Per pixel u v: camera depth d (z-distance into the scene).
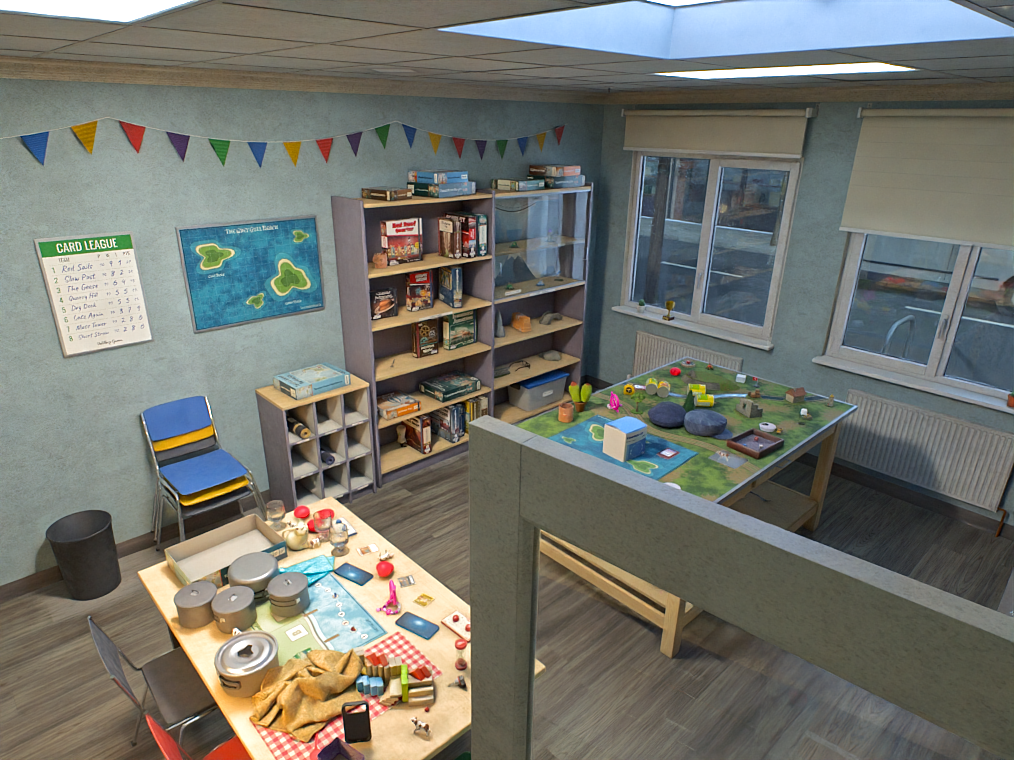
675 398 4.111
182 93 3.497
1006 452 4.137
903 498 4.716
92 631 2.352
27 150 3.123
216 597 2.416
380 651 2.317
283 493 4.367
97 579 3.605
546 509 0.932
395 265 4.477
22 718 2.915
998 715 0.607
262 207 3.964
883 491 4.808
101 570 3.607
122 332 3.622
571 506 0.897
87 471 3.721
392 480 4.876
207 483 3.683
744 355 5.361
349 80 4.037
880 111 4.093
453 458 5.218
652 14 2.496
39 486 3.576
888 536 4.301
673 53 2.621
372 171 4.396
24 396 3.406
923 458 4.511
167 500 3.777
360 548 2.873
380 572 2.668
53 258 3.306
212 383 4.068
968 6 1.410
